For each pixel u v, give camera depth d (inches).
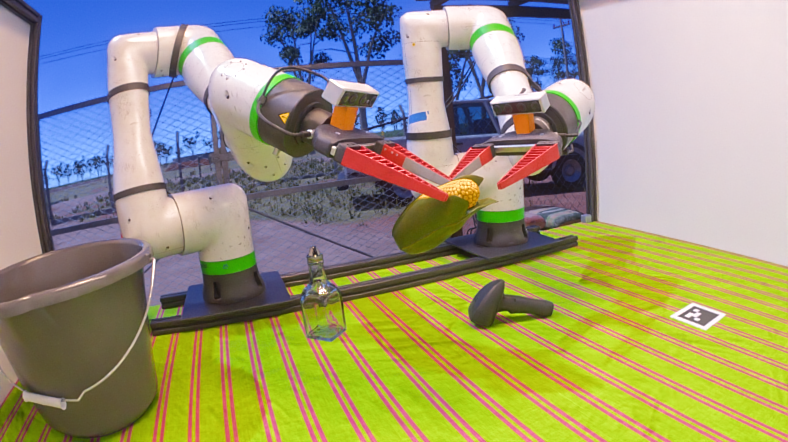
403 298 38.64
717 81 36.43
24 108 29.68
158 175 32.12
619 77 50.41
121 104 29.89
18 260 27.35
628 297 32.65
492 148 26.24
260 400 23.60
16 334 14.01
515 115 25.77
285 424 21.24
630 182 52.48
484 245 47.28
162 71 33.30
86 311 16.75
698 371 20.30
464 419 20.82
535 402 21.35
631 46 47.05
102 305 17.67
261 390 24.73
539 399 21.56
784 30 25.85
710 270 34.84
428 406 22.35
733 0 30.74
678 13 38.60
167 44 32.05
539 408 20.76
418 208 20.70
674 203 46.00
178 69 34.09
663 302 30.43
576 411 19.85
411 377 25.54
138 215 30.24
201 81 31.13
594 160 57.78
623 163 53.08
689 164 42.87
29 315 14.07
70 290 15.42
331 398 23.76
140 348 20.79
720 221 39.68
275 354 29.52
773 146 31.24
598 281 37.13
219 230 35.01
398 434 20.10
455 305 35.97
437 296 38.36
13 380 21.49
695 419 16.41
